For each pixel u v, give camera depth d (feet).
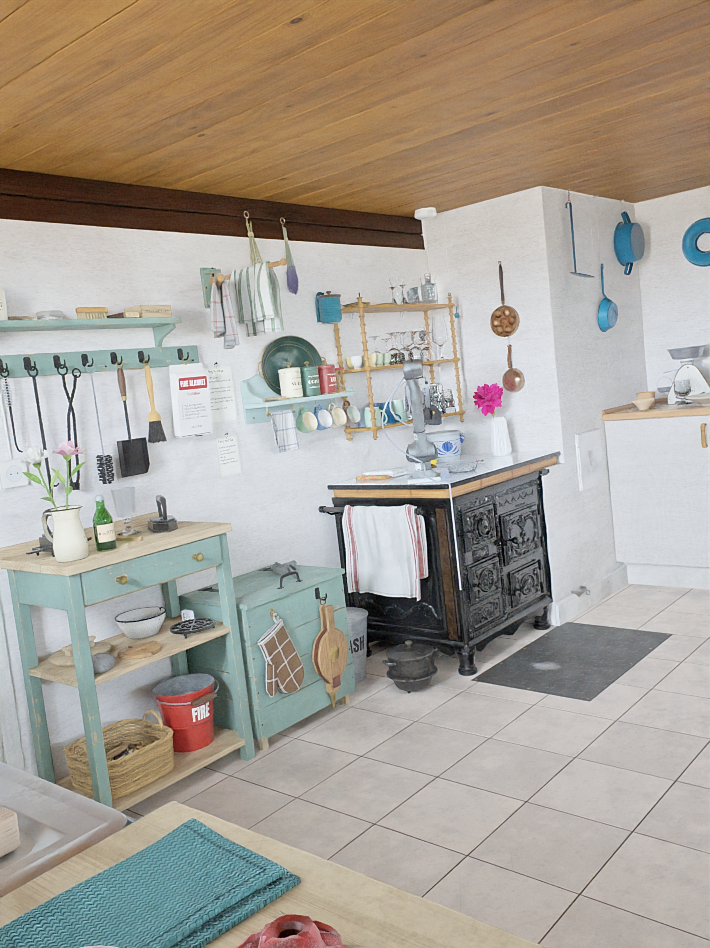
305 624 9.951
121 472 9.376
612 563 14.219
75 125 7.604
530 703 9.976
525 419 13.322
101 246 9.400
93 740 7.880
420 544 10.905
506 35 6.674
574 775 8.177
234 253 10.861
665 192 14.426
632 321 15.008
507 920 6.199
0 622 8.417
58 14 5.488
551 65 7.478
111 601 9.408
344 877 1.927
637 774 8.070
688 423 13.165
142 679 9.699
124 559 8.091
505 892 6.519
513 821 7.489
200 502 10.361
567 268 13.182
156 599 9.851
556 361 12.864
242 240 10.967
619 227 14.453
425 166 10.544
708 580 13.667
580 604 13.196
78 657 7.805
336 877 1.930
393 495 11.393
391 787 8.340
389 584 11.151
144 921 1.824
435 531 11.017
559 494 12.856
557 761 8.492
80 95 6.903
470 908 6.377
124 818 2.326
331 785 8.523
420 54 6.840
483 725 9.515
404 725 9.754
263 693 9.431
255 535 11.032
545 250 12.680
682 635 11.729
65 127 7.629
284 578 10.268
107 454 9.404
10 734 8.480
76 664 7.847
